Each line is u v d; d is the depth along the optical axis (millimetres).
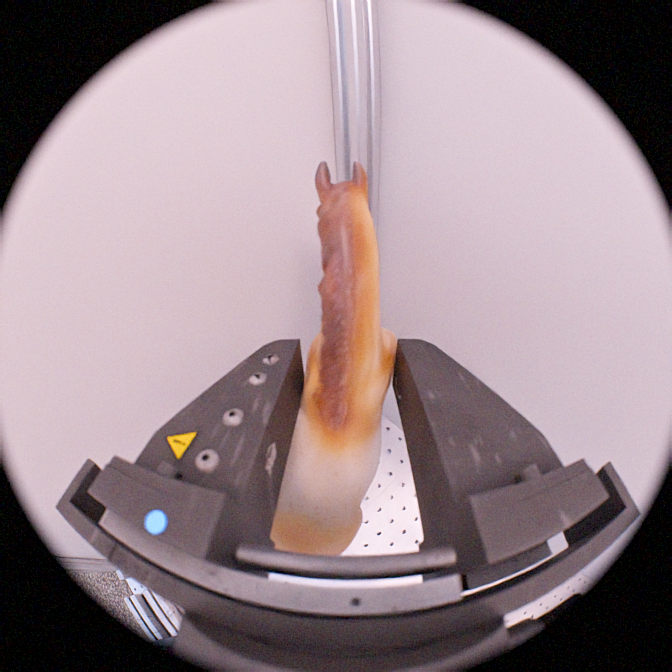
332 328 64
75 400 69
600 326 62
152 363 104
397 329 200
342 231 57
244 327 144
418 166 97
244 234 107
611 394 63
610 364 61
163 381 116
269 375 73
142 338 93
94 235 51
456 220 102
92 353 72
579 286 65
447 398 60
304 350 210
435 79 54
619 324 51
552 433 111
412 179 105
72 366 64
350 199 60
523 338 106
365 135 92
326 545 69
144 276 79
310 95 74
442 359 79
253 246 115
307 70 61
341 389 70
